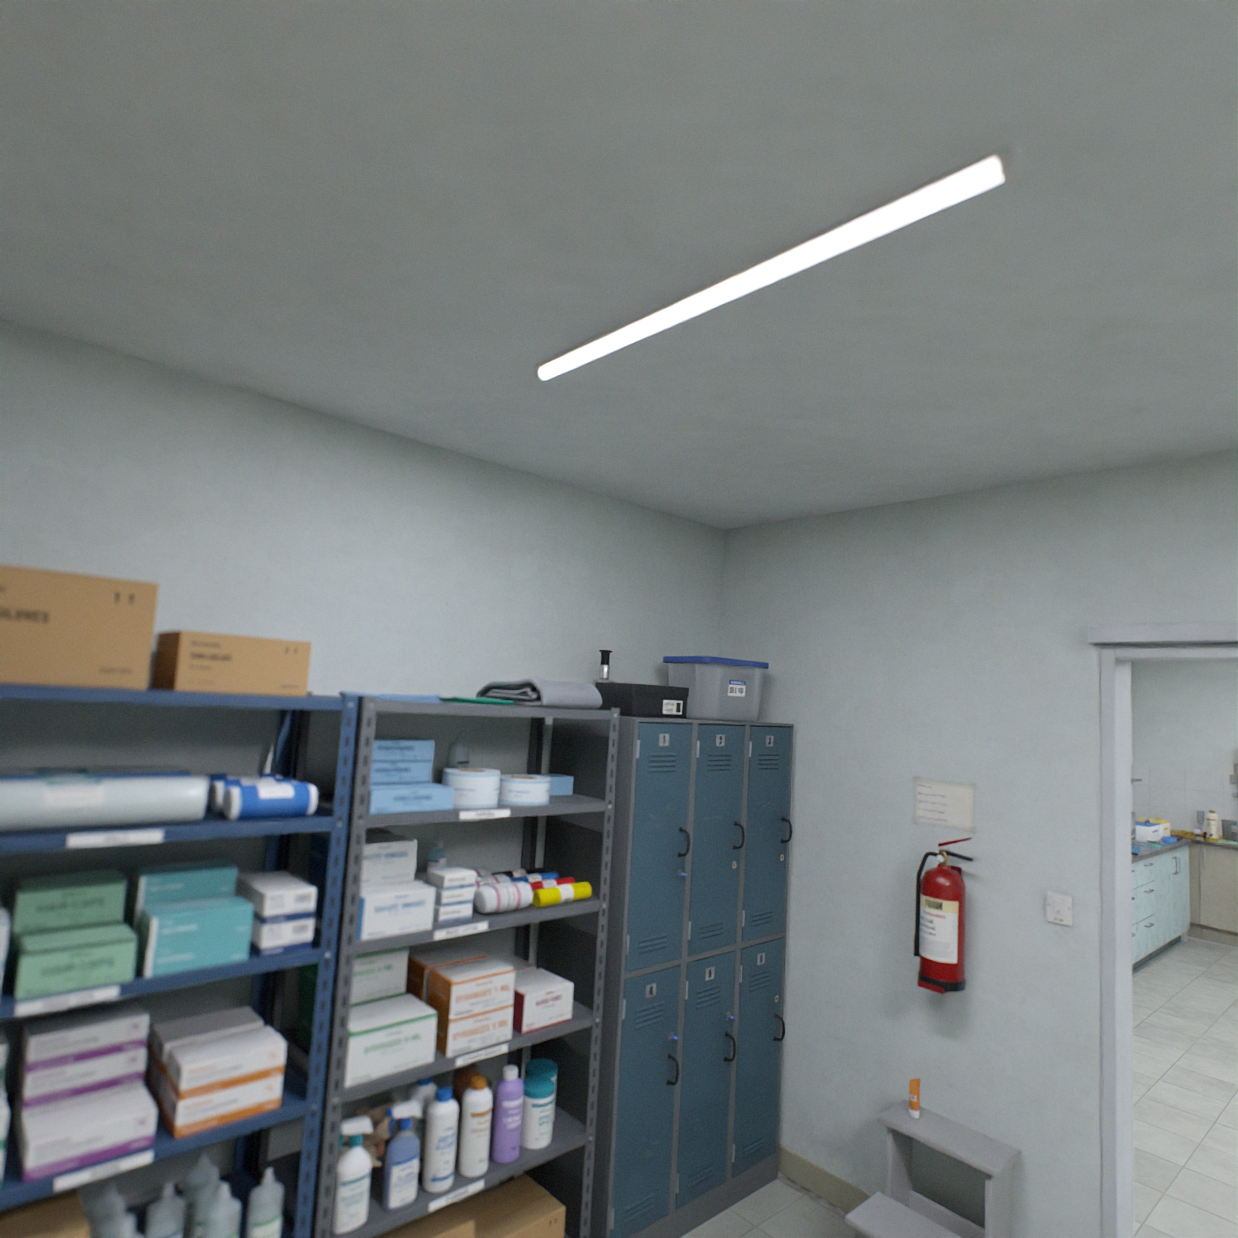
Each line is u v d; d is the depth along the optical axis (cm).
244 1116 182.0
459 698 236.1
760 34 98.2
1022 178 121.5
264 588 231.6
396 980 228.1
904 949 288.3
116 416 207.6
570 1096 270.1
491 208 136.7
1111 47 97.2
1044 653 263.8
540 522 301.2
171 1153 170.6
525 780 240.4
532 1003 237.7
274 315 181.6
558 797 262.6
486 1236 230.8
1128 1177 239.9
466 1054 220.4
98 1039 176.1
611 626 324.2
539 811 240.2
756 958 306.6
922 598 297.9
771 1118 309.7
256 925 189.6
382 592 256.6
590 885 274.3
